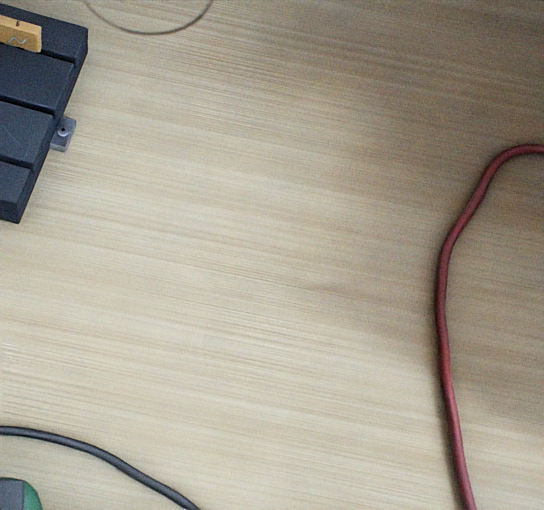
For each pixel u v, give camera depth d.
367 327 0.520
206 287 0.521
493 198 0.560
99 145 0.550
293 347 0.511
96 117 0.557
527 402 0.511
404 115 0.578
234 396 0.497
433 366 0.515
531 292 0.538
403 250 0.541
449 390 0.505
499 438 0.502
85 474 0.474
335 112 0.574
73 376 0.494
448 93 0.587
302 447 0.490
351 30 0.599
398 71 0.590
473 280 0.537
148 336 0.506
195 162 0.551
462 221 0.547
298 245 0.536
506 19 0.613
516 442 0.502
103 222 0.530
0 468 0.472
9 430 0.476
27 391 0.488
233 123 0.564
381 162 0.563
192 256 0.527
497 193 0.562
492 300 0.534
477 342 0.523
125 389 0.493
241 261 0.529
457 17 0.610
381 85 0.585
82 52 0.561
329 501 0.480
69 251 0.521
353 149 0.565
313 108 0.574
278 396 0.500
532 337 0.527
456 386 0.511
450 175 0.564
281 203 0.546
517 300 0.535
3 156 0.523
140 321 0.509
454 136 0.575
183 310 0.514
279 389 0.501
